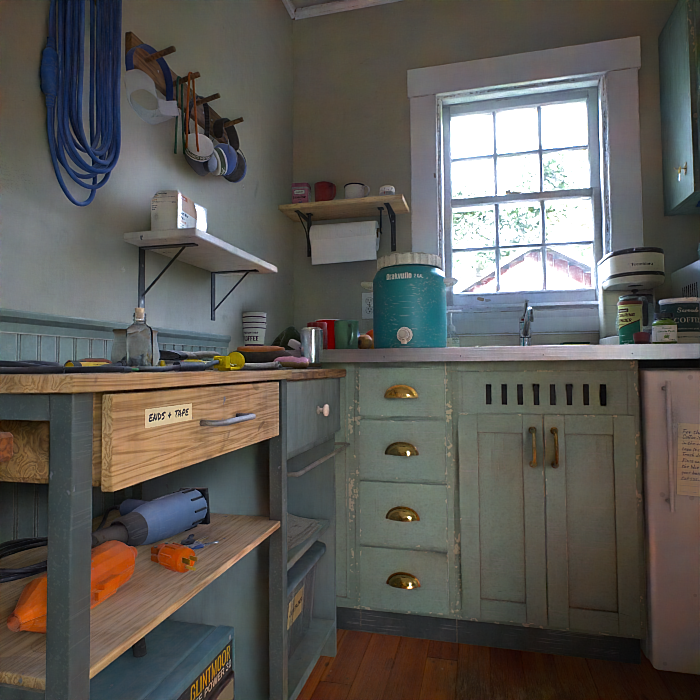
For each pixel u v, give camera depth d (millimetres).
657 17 2014
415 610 1558
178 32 1464
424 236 2181
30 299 966
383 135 2262
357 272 2267
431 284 1585
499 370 1544
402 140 2240
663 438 1397
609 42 2030
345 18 2325
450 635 1607
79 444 507
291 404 1157
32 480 580
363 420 1618
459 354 1534
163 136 1385
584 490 1465
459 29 2199
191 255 1380
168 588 708
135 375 579
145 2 1320
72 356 1061
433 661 1503
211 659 822
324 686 1390
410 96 2215
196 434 708
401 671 1455
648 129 2007
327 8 2331
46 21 1013
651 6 2021
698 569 1365
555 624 1462
